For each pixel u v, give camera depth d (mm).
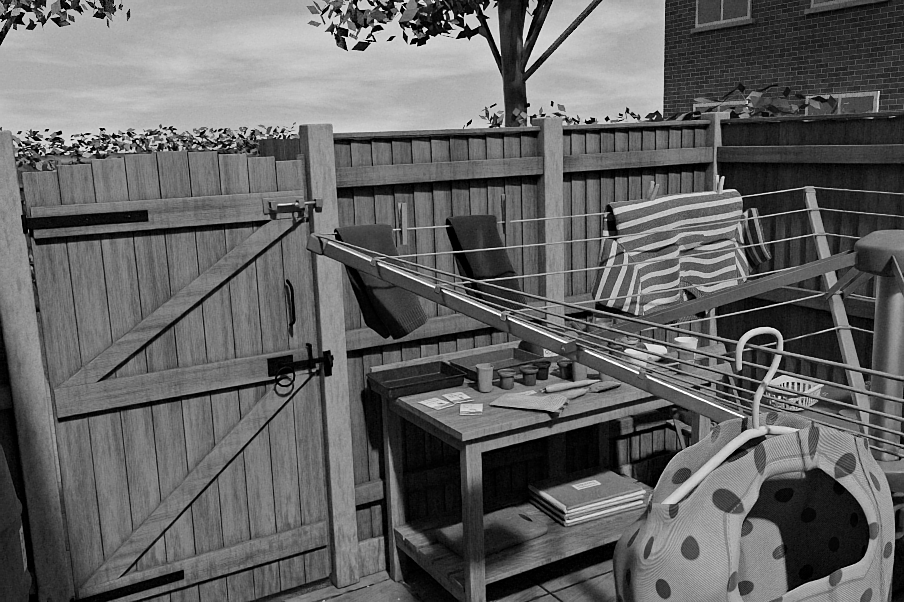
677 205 1816
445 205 3543
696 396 1321
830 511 761
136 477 3050
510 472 3926
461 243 1571
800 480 744
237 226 3097
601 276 1748
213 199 3016
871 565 681
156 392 3016
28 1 11980
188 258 3027
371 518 3585
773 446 637
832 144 3698
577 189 3873
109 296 2914
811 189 2035
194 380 3077
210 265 3069
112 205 2854
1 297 2723
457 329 3610
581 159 3806
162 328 2996
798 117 3800
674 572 600
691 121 4126
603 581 3487
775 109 5003
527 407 3000
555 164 3724
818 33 13220
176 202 2955
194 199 2984
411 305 1529
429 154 3474
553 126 3689
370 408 3502
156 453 3074
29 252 9416
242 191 3088
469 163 3520
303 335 3287
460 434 2820
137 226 2903
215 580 3256
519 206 3733
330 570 3523
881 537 688
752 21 14153
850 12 12733
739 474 617
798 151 3800
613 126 3892
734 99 14738
